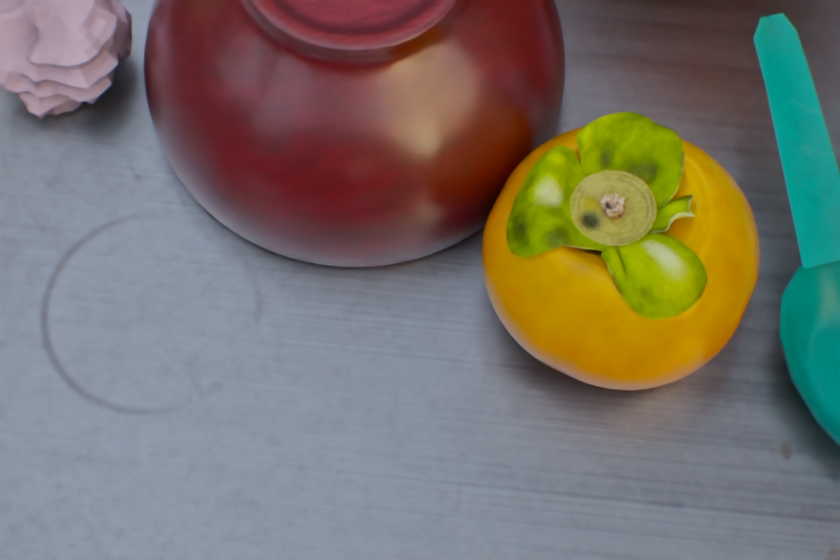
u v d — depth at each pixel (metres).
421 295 0.456
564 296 0.406
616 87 0.486
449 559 0.426
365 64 0.412
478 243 0.464
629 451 0.439
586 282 0.402
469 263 0.461
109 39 0.457
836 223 0.445
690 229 0.407
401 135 0.420
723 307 0.413
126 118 0.477
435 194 0.432
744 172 0.475
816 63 0.491
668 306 0.402
